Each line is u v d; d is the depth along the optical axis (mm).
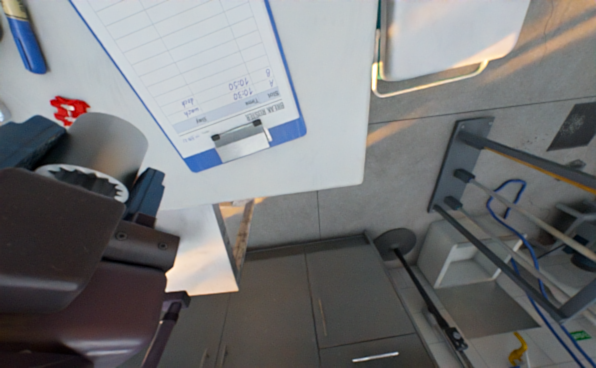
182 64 278
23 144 89
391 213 1493
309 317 1051
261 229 1443
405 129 1144
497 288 1643
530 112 1169
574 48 1005
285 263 1353
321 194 1330
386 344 922
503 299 1569
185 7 248
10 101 285
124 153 125
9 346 55
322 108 335
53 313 64
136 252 92
